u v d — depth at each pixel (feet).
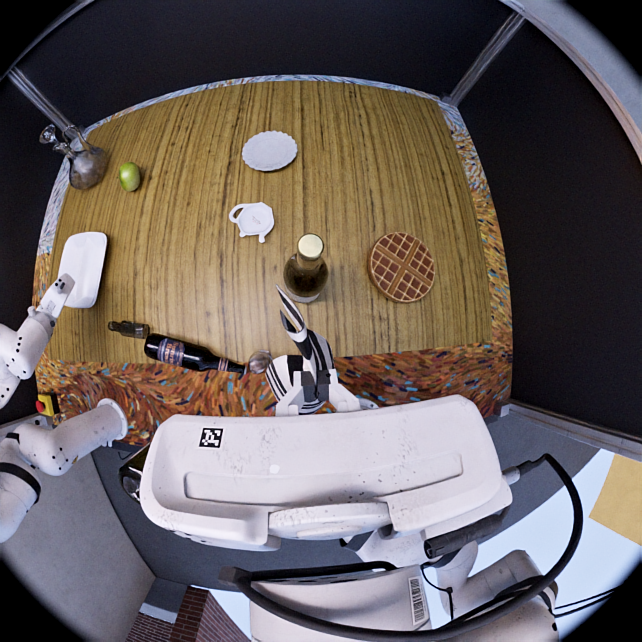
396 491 0.303
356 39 1.382
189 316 1.744
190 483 0.305
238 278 1.794
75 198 1.600
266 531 0.247
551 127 1.000
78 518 2.425
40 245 1.521
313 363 0.540
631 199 0.527
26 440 0.620
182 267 1.747
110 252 1.666
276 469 0.336
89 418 1.246
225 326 1.773
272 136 1.795
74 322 1.594
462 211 2.030
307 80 1.921
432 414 0.414
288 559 4.421
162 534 4.059
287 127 1.875
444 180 2.024
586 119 0.609
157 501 0.241
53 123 1.050
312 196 1.875
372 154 1.949
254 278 1.807
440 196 2.007
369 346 1.882
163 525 0.212
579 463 5.823
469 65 1.427
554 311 1.493
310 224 1.865
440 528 0.260
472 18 0.733
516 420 5.216
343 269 1.880
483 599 0.437
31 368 0.706
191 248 1.759
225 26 1.040
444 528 0.258
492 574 0.543
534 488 5.365
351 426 0.407
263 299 1.810
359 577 0.197
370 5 0.899
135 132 1.697
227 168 1.806
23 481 0.397
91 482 3.498
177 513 0.230
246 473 0.328
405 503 0.277
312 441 0.383
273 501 0.296
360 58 1.661
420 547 0.732
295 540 4.475
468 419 0.391
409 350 1.916
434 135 2.047
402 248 1.805
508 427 5.176
